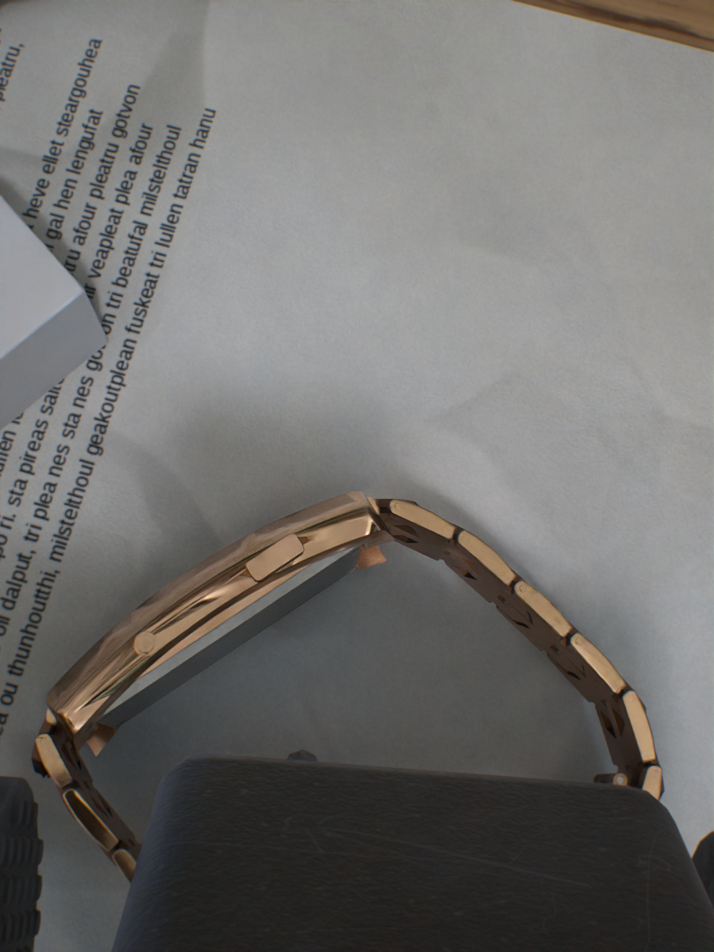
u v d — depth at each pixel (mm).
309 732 236
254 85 262
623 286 252
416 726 236
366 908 81
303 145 259
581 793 96
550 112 260
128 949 76
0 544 243
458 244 255
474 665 238
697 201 256
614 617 239
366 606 240
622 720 221
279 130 260
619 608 240
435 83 262
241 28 265
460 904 82
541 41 264
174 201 257
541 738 235
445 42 264
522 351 250
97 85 263
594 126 260
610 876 86
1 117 261
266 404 248
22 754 235
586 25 264
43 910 230
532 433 247
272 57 263
